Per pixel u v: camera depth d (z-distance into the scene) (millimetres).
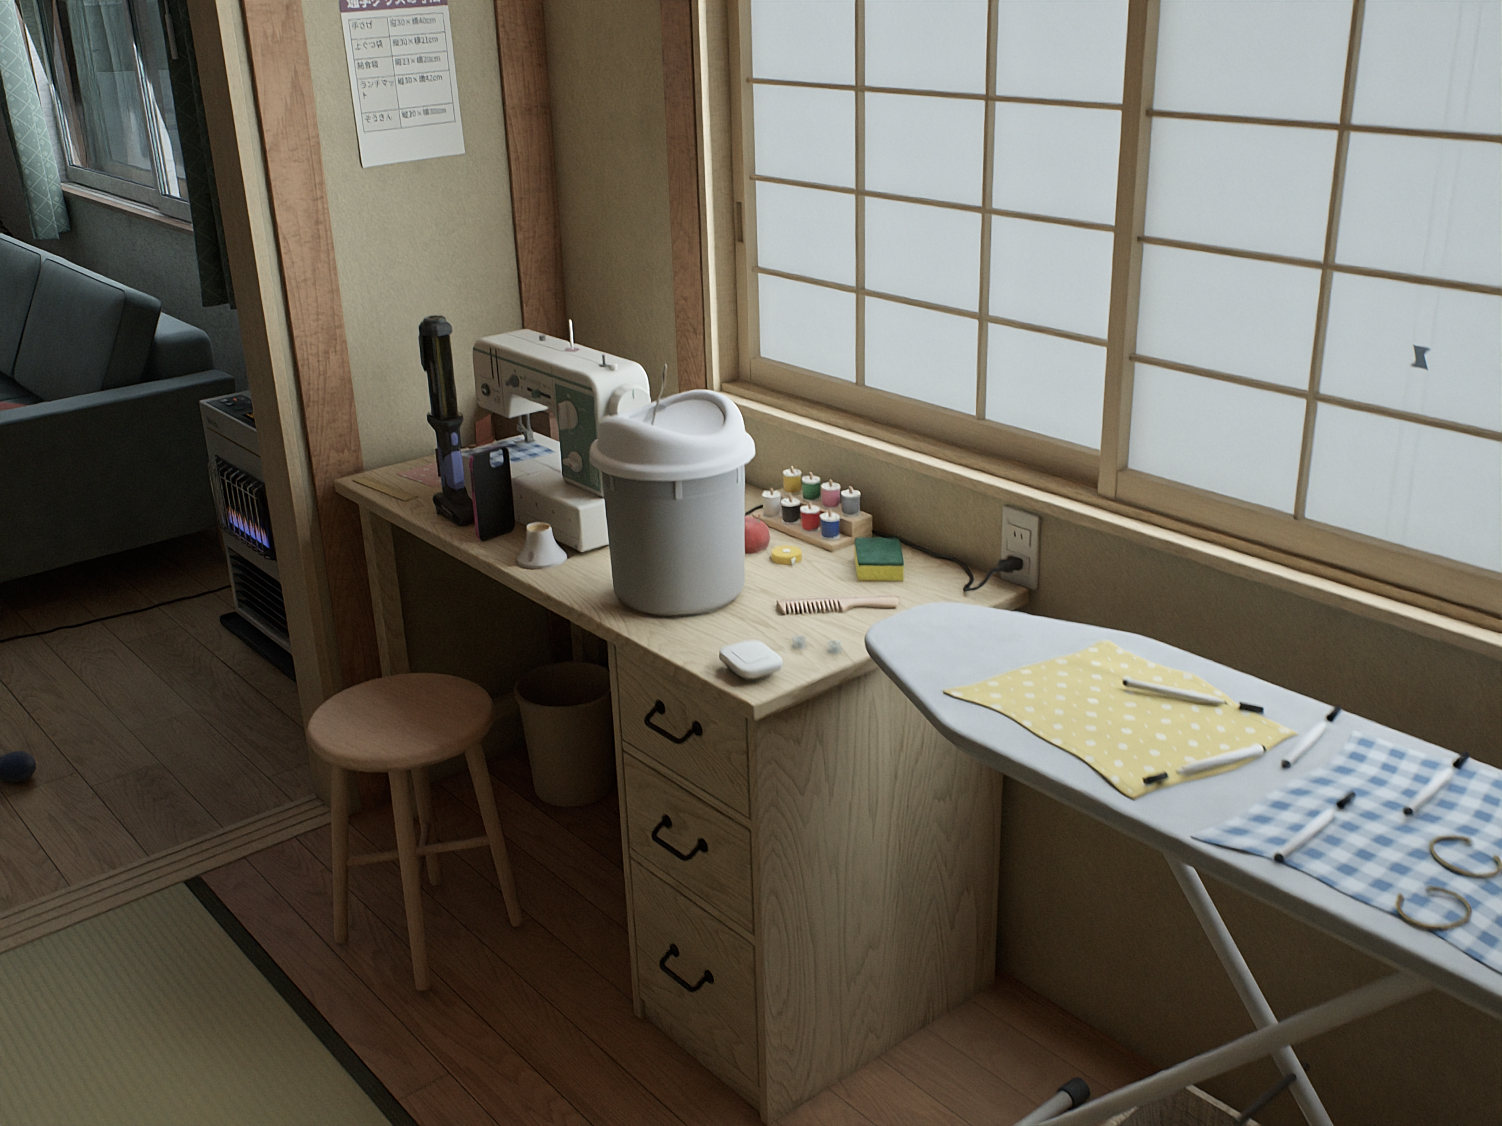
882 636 1912
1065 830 2330
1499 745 1738
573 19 2763
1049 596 2225
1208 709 1705
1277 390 1869
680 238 2674
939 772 2250
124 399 4014
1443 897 1366
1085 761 1606
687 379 2772
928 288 2355
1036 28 2065
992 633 1910
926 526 2391
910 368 2433
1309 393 1836
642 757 2220
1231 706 1710
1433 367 1722
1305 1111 1716
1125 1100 1797
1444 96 1632
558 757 3008
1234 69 1815
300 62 2562
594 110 2788
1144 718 1691
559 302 3030
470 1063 2366
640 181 2736
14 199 6023
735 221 2636
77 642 3876
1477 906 1352
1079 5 2002
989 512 2275
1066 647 1867
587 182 2868
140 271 5051
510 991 2527
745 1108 2257
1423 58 1639
